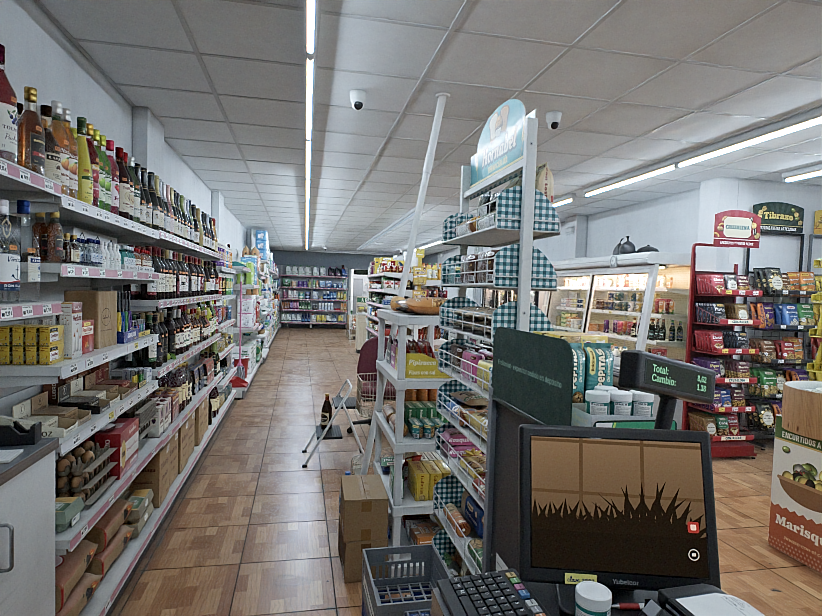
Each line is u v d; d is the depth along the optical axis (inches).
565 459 35.59
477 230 78.92
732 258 184.85
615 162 187.73
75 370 71.72
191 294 154.59
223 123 156.80
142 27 99.01
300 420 220.18
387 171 212.79
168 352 131.17
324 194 271.20
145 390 105.09
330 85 124.55
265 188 259.72
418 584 87.95
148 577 99.78
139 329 107.45
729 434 190.20
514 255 67.17
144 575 100.42
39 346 68.01
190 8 91.61
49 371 67.28
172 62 114.33
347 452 179.39
